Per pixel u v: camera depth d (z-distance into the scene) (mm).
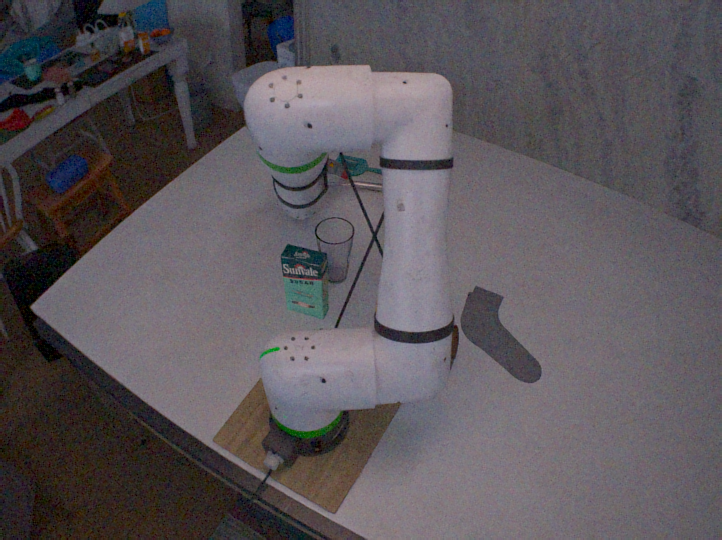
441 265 738
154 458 1685
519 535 809
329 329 808
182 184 1442
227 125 3212
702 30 1047
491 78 1494
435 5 1411
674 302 1204
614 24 1175
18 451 1613
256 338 1085
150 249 1254
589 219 1414
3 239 1797
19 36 3502
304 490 852
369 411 969
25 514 1157
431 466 904
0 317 2051
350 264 1247
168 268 1212
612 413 983
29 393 1798
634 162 1422
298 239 1299
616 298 1206
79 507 1506
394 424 963
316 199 1010
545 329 1133
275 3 4886
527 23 1310
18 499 1142
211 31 2953
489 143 1656
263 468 876
